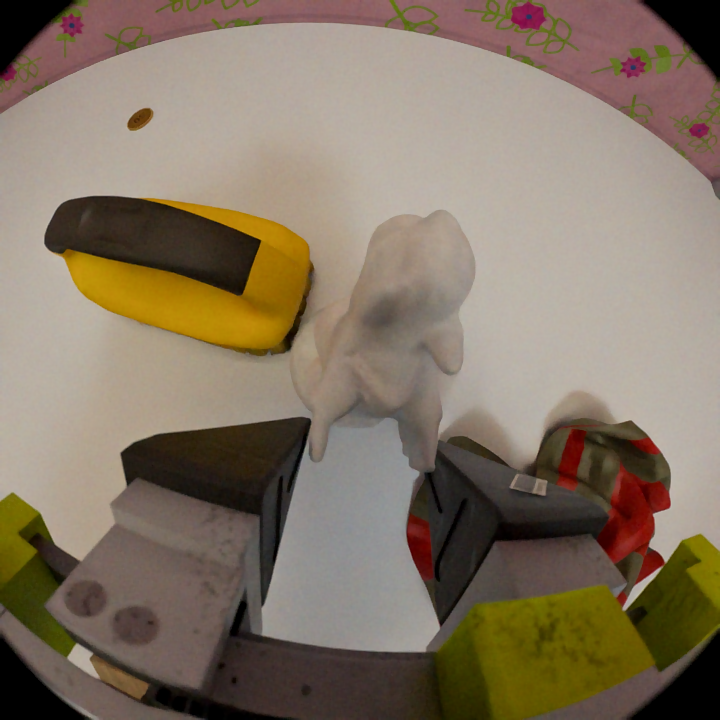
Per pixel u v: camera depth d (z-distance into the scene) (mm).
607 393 185
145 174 164
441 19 170
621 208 197
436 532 70
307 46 180
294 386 156
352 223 174
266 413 165
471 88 189
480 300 178
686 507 194
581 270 187
